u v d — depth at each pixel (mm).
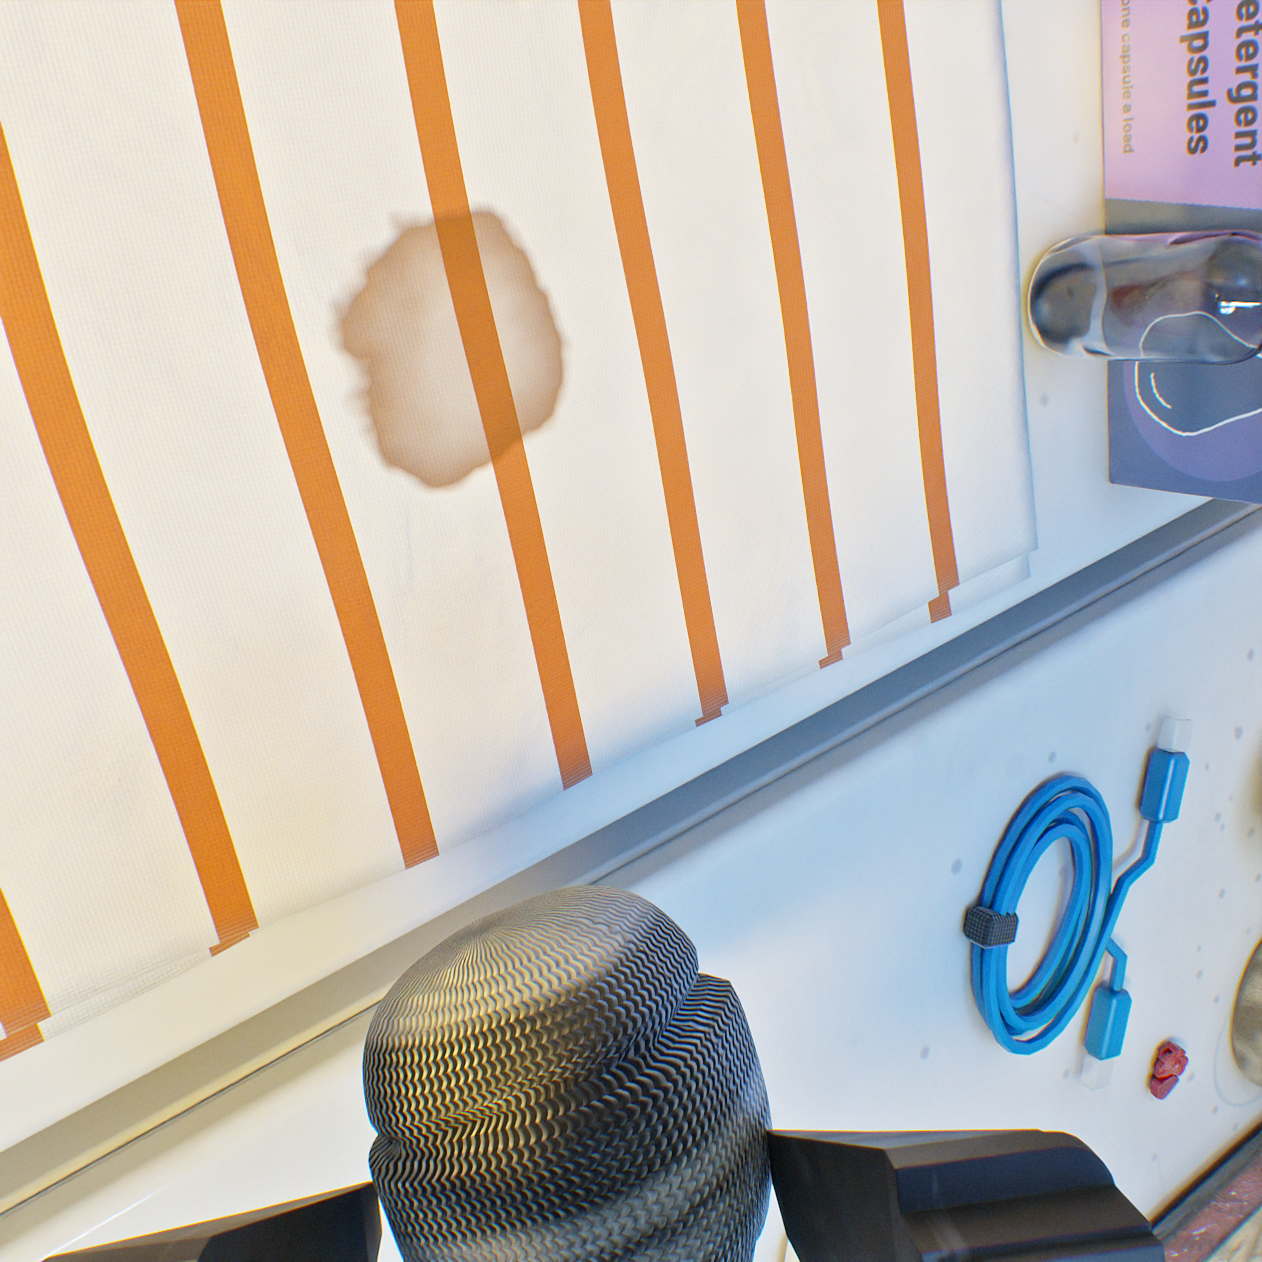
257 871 318
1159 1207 605
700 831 418
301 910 327
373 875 337
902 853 455
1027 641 495
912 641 436
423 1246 226
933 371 411
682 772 392
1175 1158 604
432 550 328
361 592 320
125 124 270
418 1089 224
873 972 459
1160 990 567
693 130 345
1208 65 399
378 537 319
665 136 341
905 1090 483
